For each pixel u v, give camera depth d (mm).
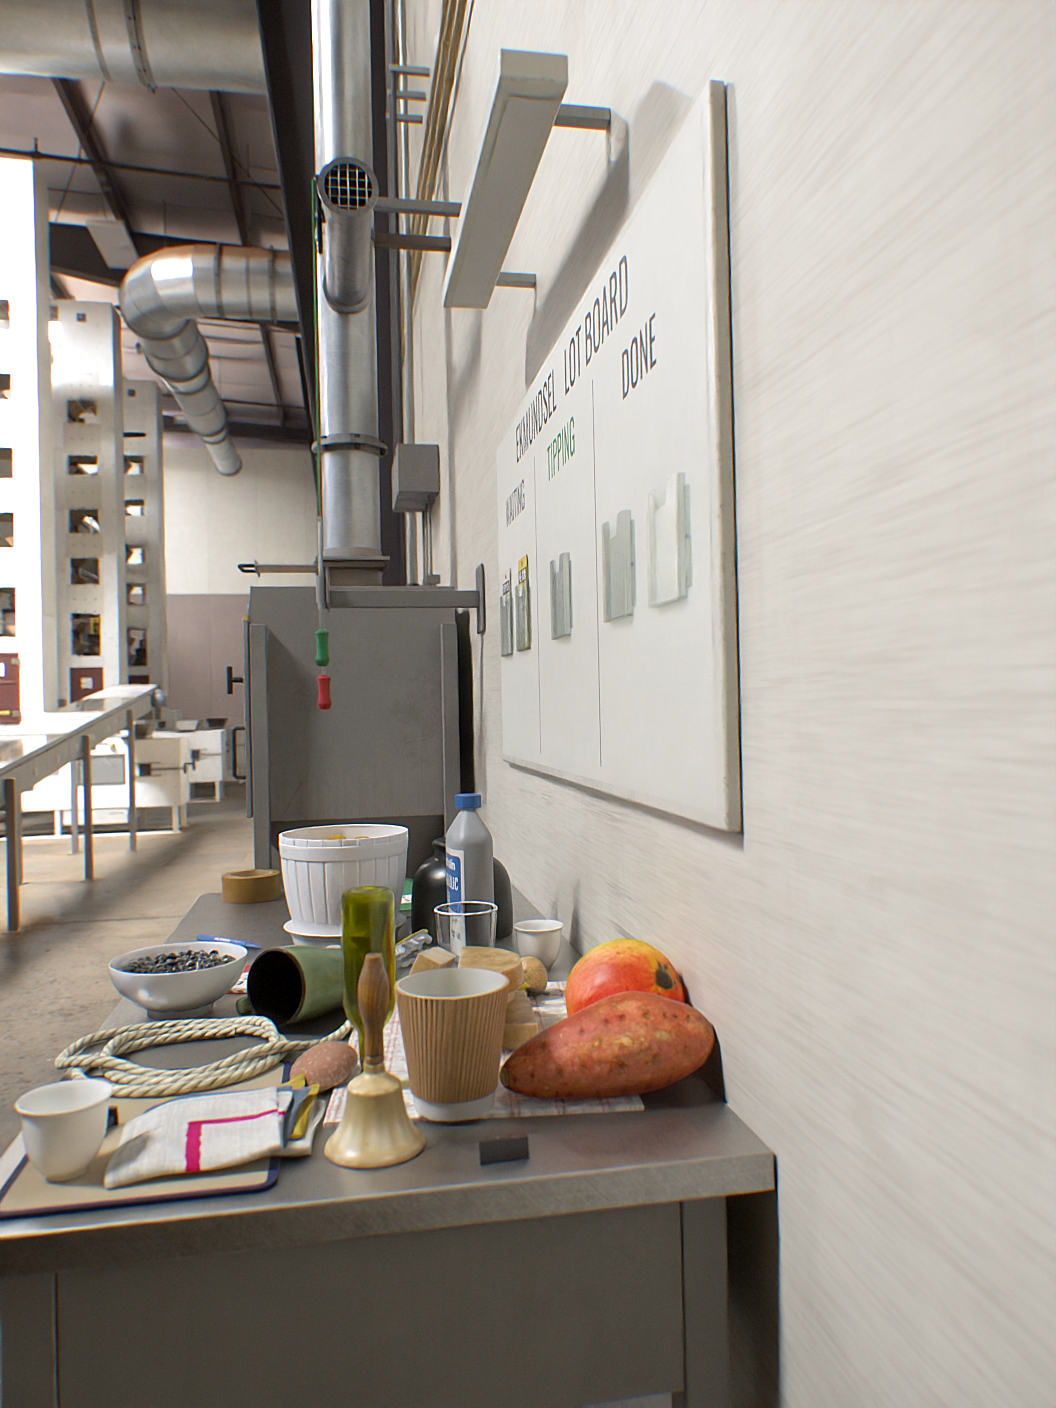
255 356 18719
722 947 925
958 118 552
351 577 2790
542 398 1598
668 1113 894
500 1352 802
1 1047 3864
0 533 12292
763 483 815
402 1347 788
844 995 699
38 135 11637
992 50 523
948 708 573
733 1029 902
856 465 668
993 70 522
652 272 1034
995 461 527
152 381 17437
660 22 1044
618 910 1275
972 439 546
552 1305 810
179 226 13636
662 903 1097
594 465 1283
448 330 3042
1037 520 496
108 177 12502
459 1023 866
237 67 6748
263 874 1998
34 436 10451
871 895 661
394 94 3396
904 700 617
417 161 4010
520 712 1853
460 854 1420
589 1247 816
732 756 869
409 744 2638
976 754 548
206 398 14799
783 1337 810
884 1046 648
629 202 1166
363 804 2615
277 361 19035
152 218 13494
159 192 12815
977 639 545
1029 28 495
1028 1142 512
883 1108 651
